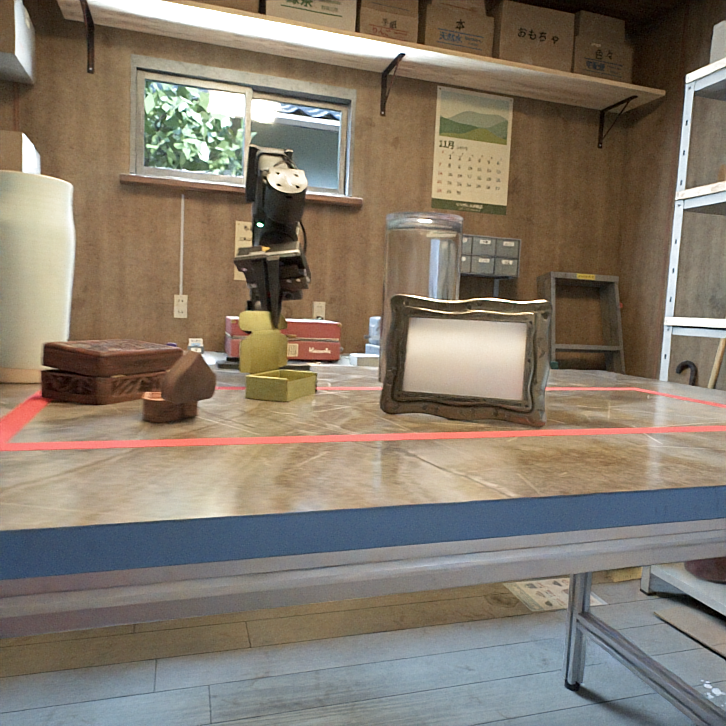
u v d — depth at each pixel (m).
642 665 1.368
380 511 0.411
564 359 3.027
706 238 2.541
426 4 2.457
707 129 2.547
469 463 0.540
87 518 0.363
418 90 2.668
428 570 0.440
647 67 2.886
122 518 0.366
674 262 2.103
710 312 2.515
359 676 1.632
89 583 0.365
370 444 0.596
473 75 2.589
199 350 2.360
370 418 0.737
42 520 0.356
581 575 1.581
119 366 0.754
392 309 0.787
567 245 2.967
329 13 2.245
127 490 0.419
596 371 1.547
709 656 1.813
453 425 0.717
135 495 0.409
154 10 2.141
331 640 1.801
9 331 0.865
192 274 2.464
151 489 0.424
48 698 1.484
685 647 1.857
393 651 1.759
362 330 2.701
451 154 2.739
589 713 1.525
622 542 0.504
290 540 0.393
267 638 1.796
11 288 0.857
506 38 2.466
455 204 2.768
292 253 0.903
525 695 1.585
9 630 0.354
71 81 2.269
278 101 2.551
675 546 0.512
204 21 2.207
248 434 0.615
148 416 0.654
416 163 2.699
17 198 0.848
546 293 2.850
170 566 0.380
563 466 0.545
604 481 0.501
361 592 0.423
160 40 2.345
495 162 2.806
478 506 0.435
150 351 0.803
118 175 2.348
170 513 0.378
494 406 0.738
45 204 0.869
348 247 2.645
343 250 2.640
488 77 2.603
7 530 0.341
